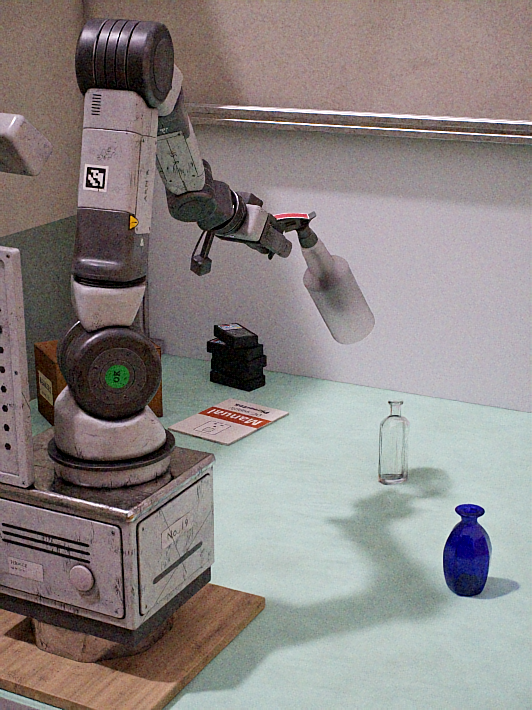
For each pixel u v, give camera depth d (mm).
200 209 1702
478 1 2323
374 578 1772
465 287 2434
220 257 2686
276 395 2548
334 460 2205
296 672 1533
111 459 1452
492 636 1616
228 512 1992
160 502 1461
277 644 1598
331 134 2479
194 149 1601
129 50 1365
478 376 2474
